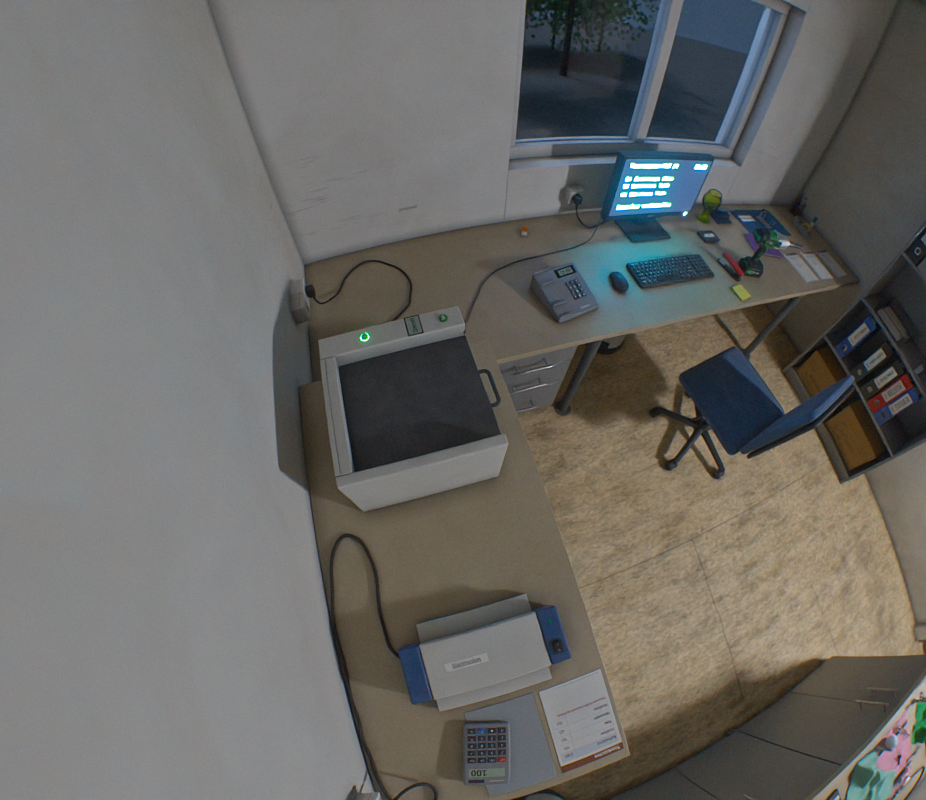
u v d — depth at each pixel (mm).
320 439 989
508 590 804
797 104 1148
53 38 178
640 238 1543
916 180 915
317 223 1382
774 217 1714
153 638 272
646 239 1544
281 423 854
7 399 181
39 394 216
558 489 1804
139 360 373
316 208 1323
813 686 1057
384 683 715
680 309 1365
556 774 598
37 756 102
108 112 306
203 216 602
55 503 212
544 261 1488
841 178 1382
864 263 1432
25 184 194
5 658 119
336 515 896
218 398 567
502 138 1253
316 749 474
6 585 143
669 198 1421
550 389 1807
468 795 587
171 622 307
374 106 1043
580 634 748
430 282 1448
